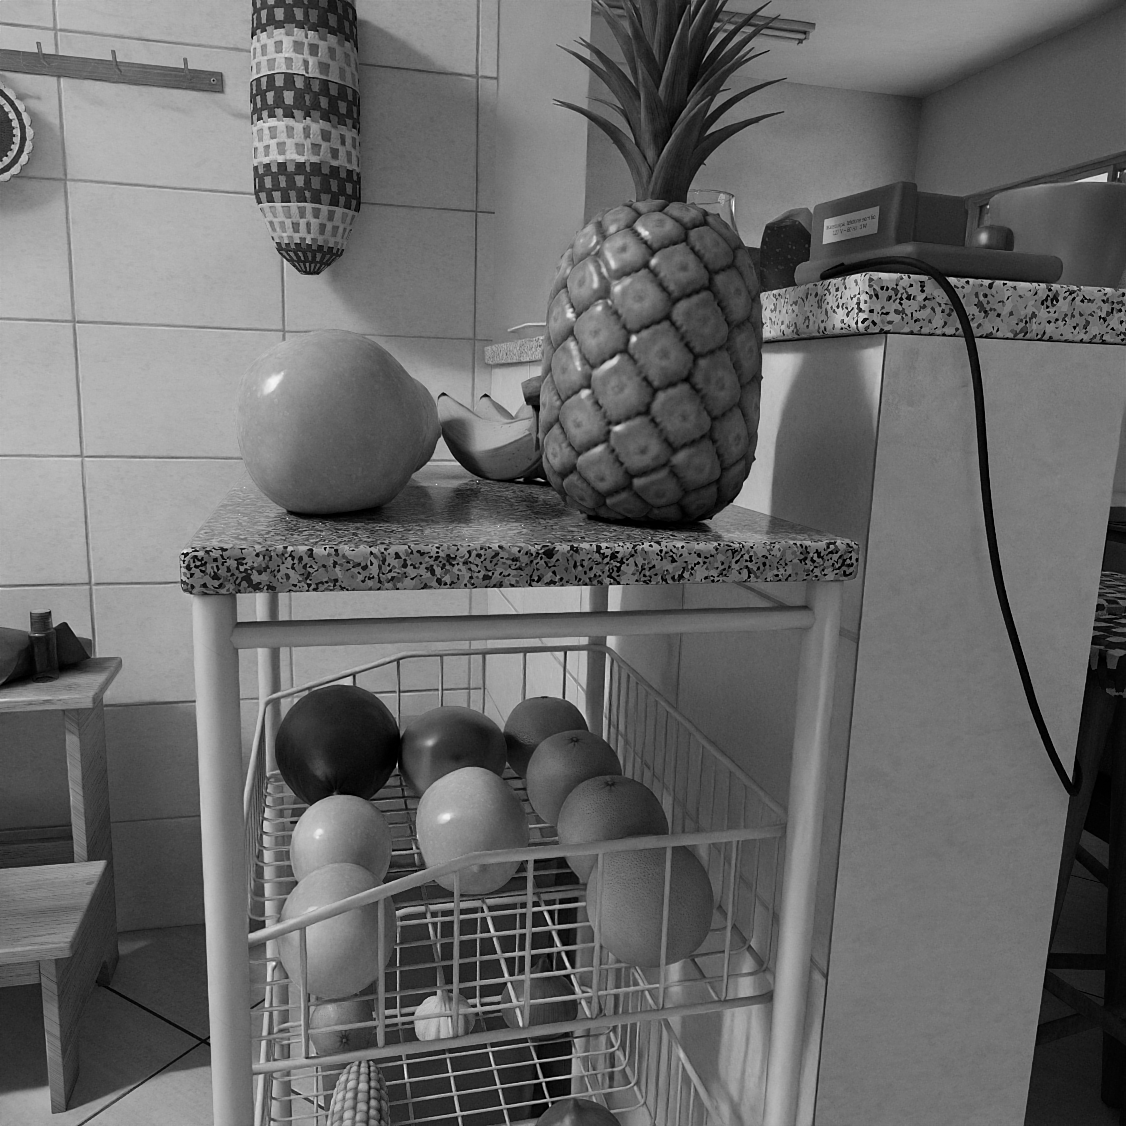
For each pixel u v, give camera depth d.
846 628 0.517
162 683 1.539
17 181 1.358
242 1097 0.438
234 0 1.381
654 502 0.461
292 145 1.302
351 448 0.450
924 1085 0.578
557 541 0.428
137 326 1.431
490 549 0.413
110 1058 1.305
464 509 0.527
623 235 0.448
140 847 1.580
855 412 0.505
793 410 0.571
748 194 6.023
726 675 0.672
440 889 0.960
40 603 1.471
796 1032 0.507
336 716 0.703
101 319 1.418
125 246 1.407
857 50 5.367
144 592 1.506
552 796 0.685
